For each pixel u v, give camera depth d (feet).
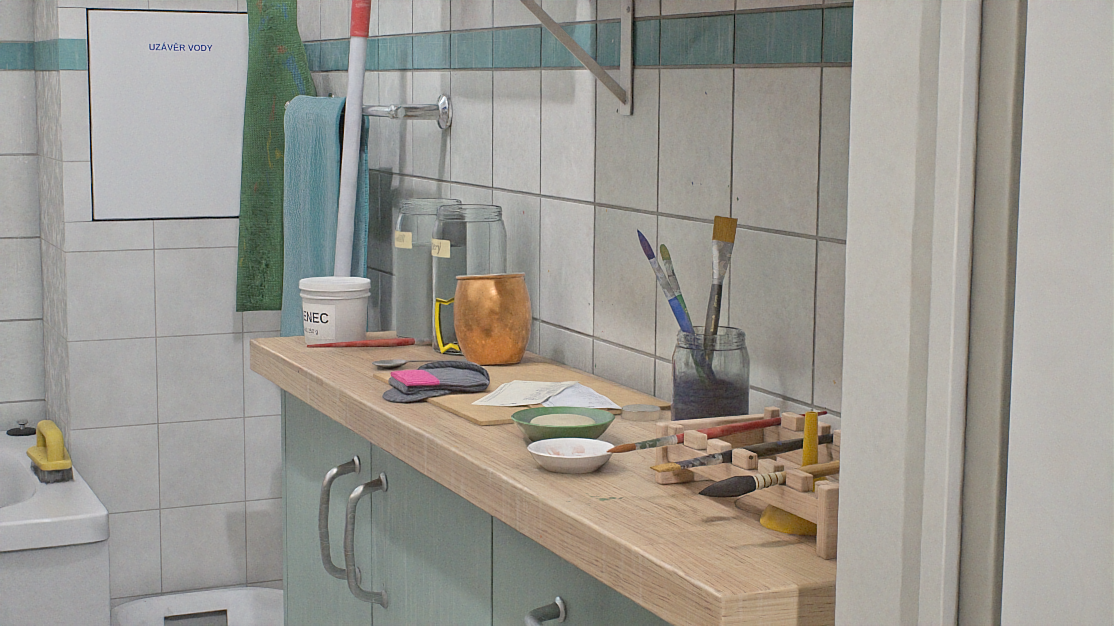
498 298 6.327
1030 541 2.673
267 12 9.093
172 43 9.431
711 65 5.442
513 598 4.969
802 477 3.956
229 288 9.743
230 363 9.799
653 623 4.161
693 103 5.549
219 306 9.732
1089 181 2.519
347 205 7.833
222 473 9.858
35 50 10.005
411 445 5.325
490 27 7.085
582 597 4.531
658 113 5.777
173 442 9.718
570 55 6.388
